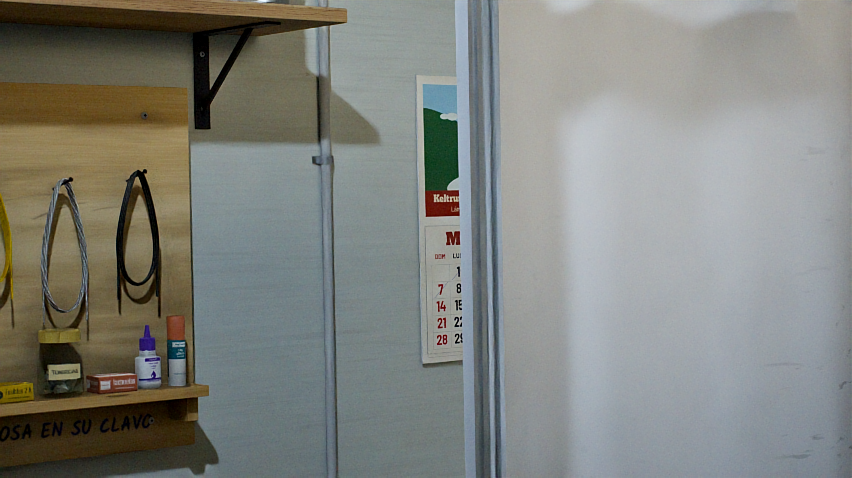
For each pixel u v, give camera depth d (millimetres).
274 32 2488
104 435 2357
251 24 2356
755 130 1775
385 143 2693
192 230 2476
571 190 1618
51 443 2307
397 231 2709
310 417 2608
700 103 1731
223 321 2510
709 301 1741
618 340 1651
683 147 1715
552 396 1606
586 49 1624
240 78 2526
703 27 1733
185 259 2435
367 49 2670
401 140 2713
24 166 2280
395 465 2710
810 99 1828
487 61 1499
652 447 1685
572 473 1624
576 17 1618
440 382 2766
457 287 2775
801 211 1821
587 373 1630
